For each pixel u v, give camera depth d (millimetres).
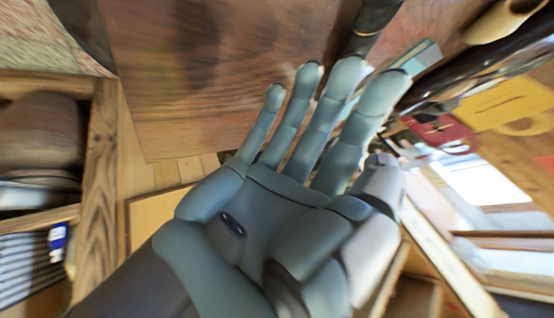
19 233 372
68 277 520
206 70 117
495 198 2004
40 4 455
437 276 844
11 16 454
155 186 543
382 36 153
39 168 456
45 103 537
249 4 86
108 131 583
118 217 455
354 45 124
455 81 289
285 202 71
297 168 90
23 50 534
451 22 173
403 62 208
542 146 822
